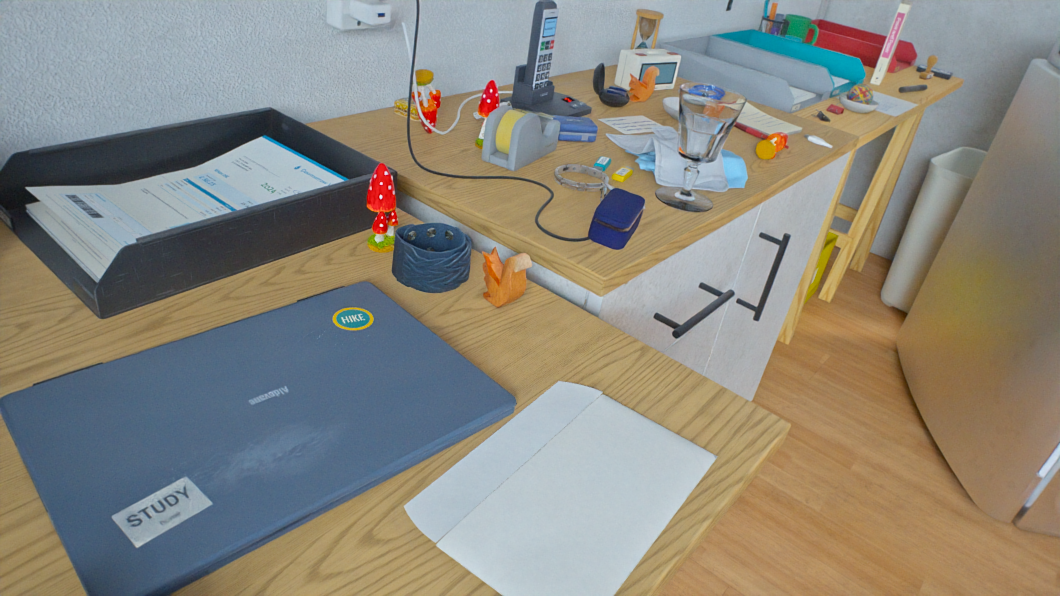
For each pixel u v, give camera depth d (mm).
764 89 1547
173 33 859
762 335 1506
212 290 688
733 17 2013
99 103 829
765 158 1168
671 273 927
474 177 948
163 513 443
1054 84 1538
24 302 632
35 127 787
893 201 2617
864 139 1481
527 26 1355
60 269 676
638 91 1361
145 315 641
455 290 747
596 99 1350
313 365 584
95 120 834
